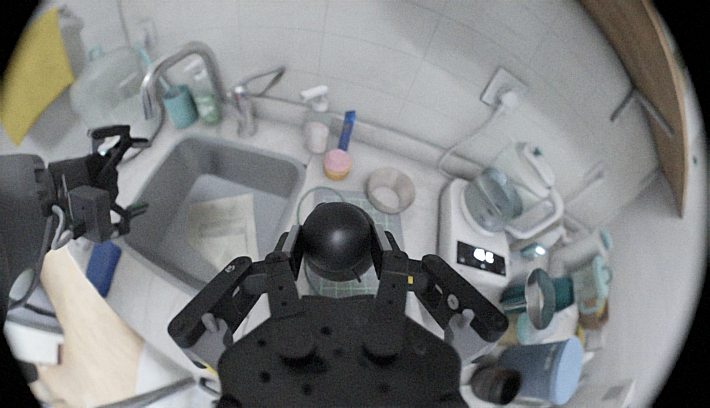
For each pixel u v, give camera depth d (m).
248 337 0.057
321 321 0.067
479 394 0.215
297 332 0.054
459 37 0.259
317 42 0.334
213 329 0.060
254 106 0.478
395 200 0.438
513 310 0.307
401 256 0.104
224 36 0.325
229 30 0.313
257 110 0.488
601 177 0.300
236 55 0.370
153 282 0.257
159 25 0.265
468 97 0.353
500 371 0.218
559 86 0.233
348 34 0.310
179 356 0.208
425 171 0.513
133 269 0.252
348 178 0.454
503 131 0.385
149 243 0.371
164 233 0.431
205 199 0.519
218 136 0.454
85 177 0.091
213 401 0.506
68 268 0.569
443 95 0.370
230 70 0.406
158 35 0.291
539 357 0.192
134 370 0.519
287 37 0.329
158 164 0.377
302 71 0.396
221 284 0.079
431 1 0.221
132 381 0.466
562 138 0.319
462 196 0.406
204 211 0.501
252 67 0.397
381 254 0.114
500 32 0.218
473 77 0.314
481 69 0.294
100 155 0.116
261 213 0.535
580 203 0.441
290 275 0.083
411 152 0.503
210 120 0.450
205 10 0.261
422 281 0.100
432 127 0.445
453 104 0.379
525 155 0.255
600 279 0.215
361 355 0.052
